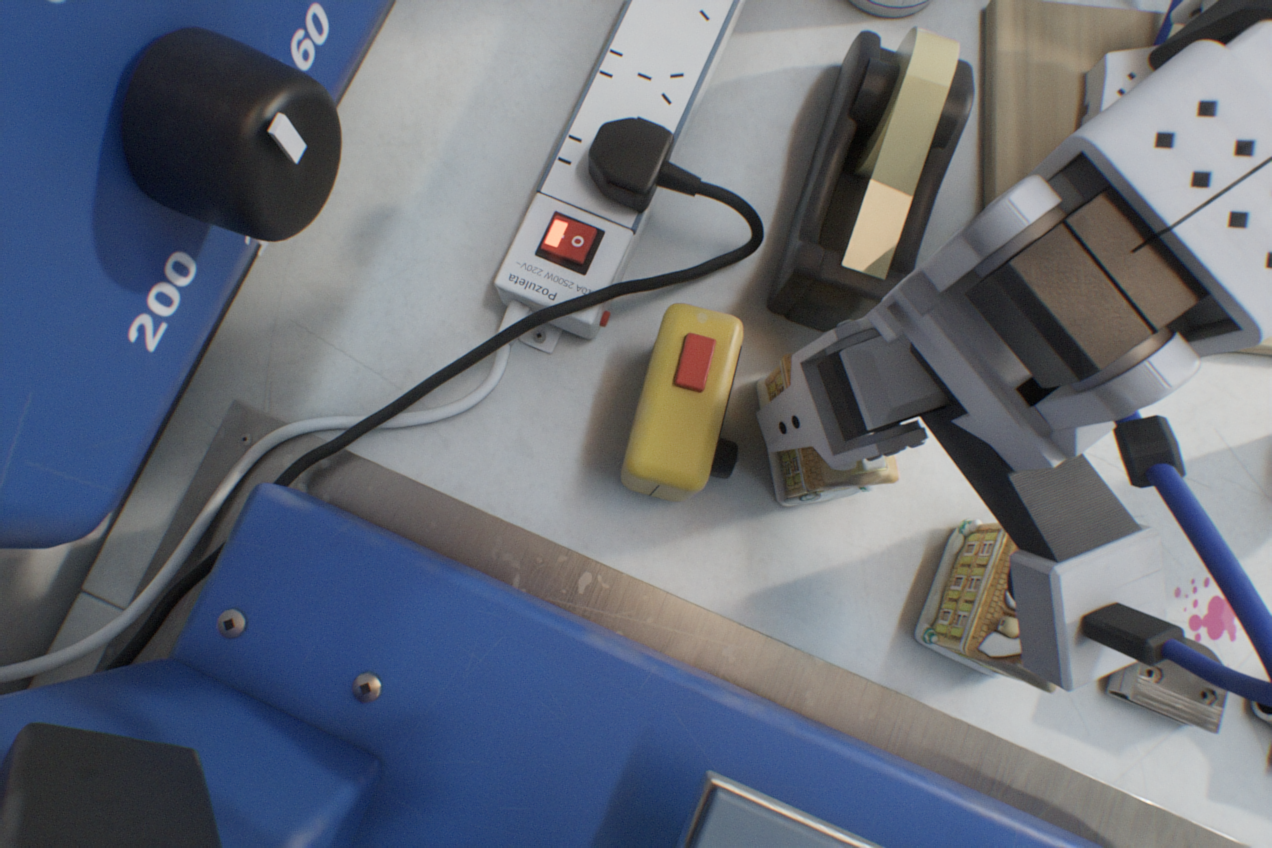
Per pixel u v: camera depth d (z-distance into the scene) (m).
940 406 0.226
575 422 0.351
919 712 0.328
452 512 0.342
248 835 0.186
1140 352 0.143
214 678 0.281
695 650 0.332
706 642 0.333
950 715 0.327
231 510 0.342
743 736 0.278
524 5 0.390
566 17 0.389
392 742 0.277
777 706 0.301
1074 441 0.167
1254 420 0.353
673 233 0.368
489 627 0.285
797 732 0.279
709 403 0.285
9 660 0.318
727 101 0.381
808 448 0.301
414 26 0.387
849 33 0.388
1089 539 0.187
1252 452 0.350
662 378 0.287
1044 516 0.189
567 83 0.382
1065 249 0.144
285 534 0.291
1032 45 0.376
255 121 0.064
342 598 0.286
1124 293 0.142
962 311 0.179
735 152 0.376
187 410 0.351
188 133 0.064
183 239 0.081
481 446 0.349
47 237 0.064
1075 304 0.144
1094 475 0.196
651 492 0.321
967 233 0.154
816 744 0.278
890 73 0.323
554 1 0.390
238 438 0.348
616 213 0.337
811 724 0.287
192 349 0.091
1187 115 0.136
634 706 0.280
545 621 0.286
